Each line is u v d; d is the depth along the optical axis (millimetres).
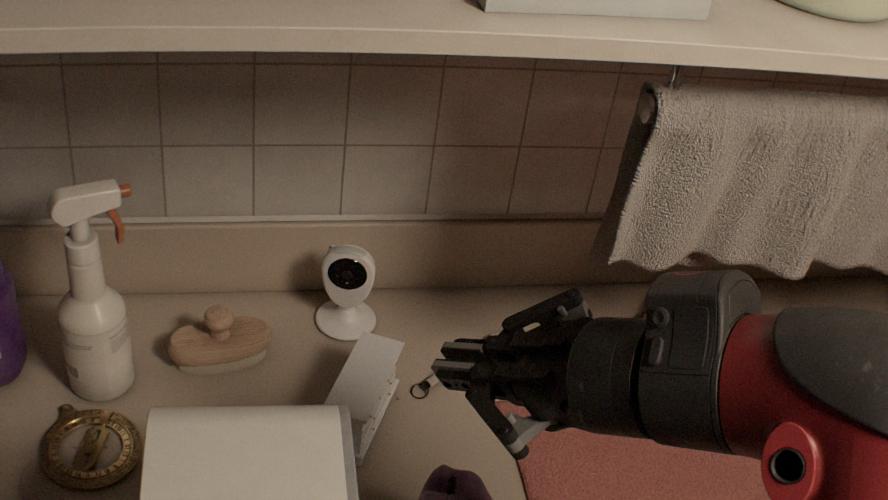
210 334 1036
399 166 1098
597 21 661
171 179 1048
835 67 691
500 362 677
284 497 646
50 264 1072
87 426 958
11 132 970
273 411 710
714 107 762
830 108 788
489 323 1171
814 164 813
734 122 769
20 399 971
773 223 852
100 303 928
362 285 1081
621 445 1037
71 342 933
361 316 1132
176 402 1003
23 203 1027
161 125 1004
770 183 821
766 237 860
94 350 938
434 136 1081
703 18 690
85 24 566
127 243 1076
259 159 1056
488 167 1122
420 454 997
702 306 542
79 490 895
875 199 854
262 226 1100
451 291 1208
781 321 519
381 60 1009
